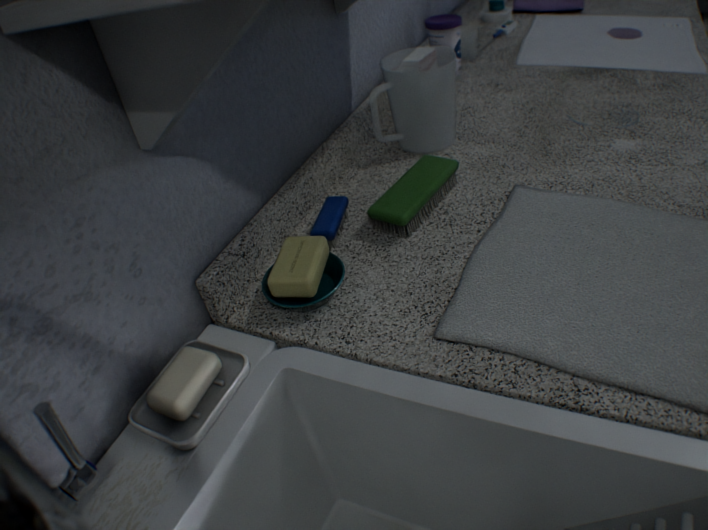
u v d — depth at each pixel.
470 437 0.506
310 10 0.740
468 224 0.705
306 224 0.770
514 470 0.512
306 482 0.661
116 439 0.528
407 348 0.560
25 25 0.349
